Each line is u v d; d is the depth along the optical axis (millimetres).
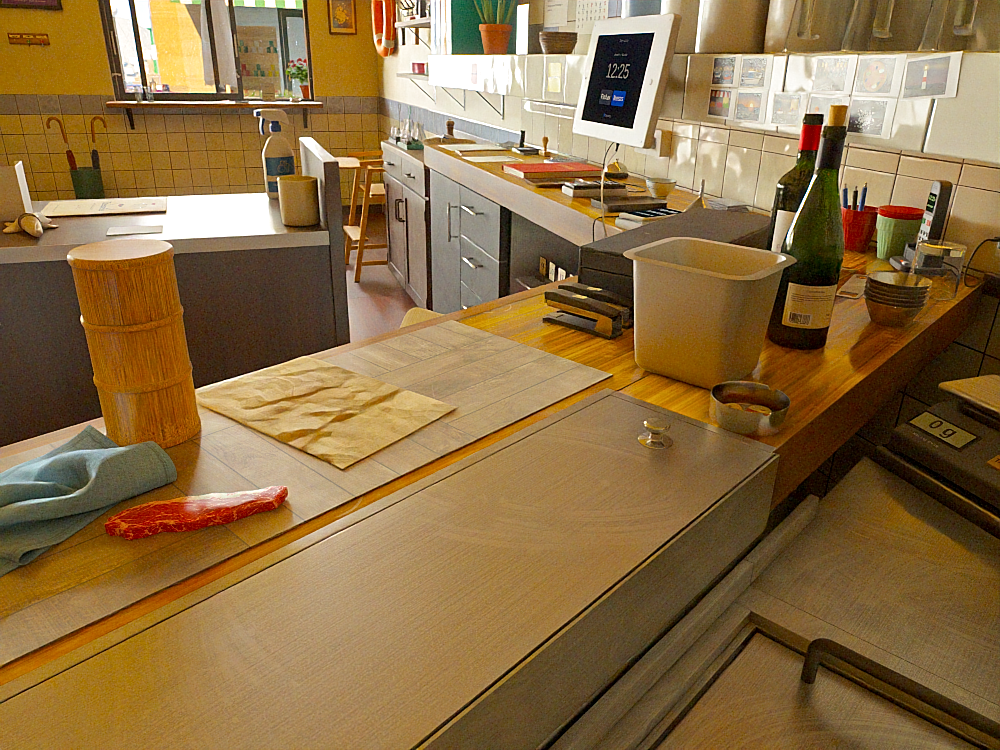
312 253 1834
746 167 2027
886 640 677
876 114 1061
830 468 1856
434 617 518
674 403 859
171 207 2052
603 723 565
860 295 1277
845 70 1105
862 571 770
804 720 611
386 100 6398
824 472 1878
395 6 5614
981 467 874
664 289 878
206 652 483
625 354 1001
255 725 431
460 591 544
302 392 858
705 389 898
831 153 948
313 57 6384
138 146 6188
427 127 5197
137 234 1737
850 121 1107
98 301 664
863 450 1747
